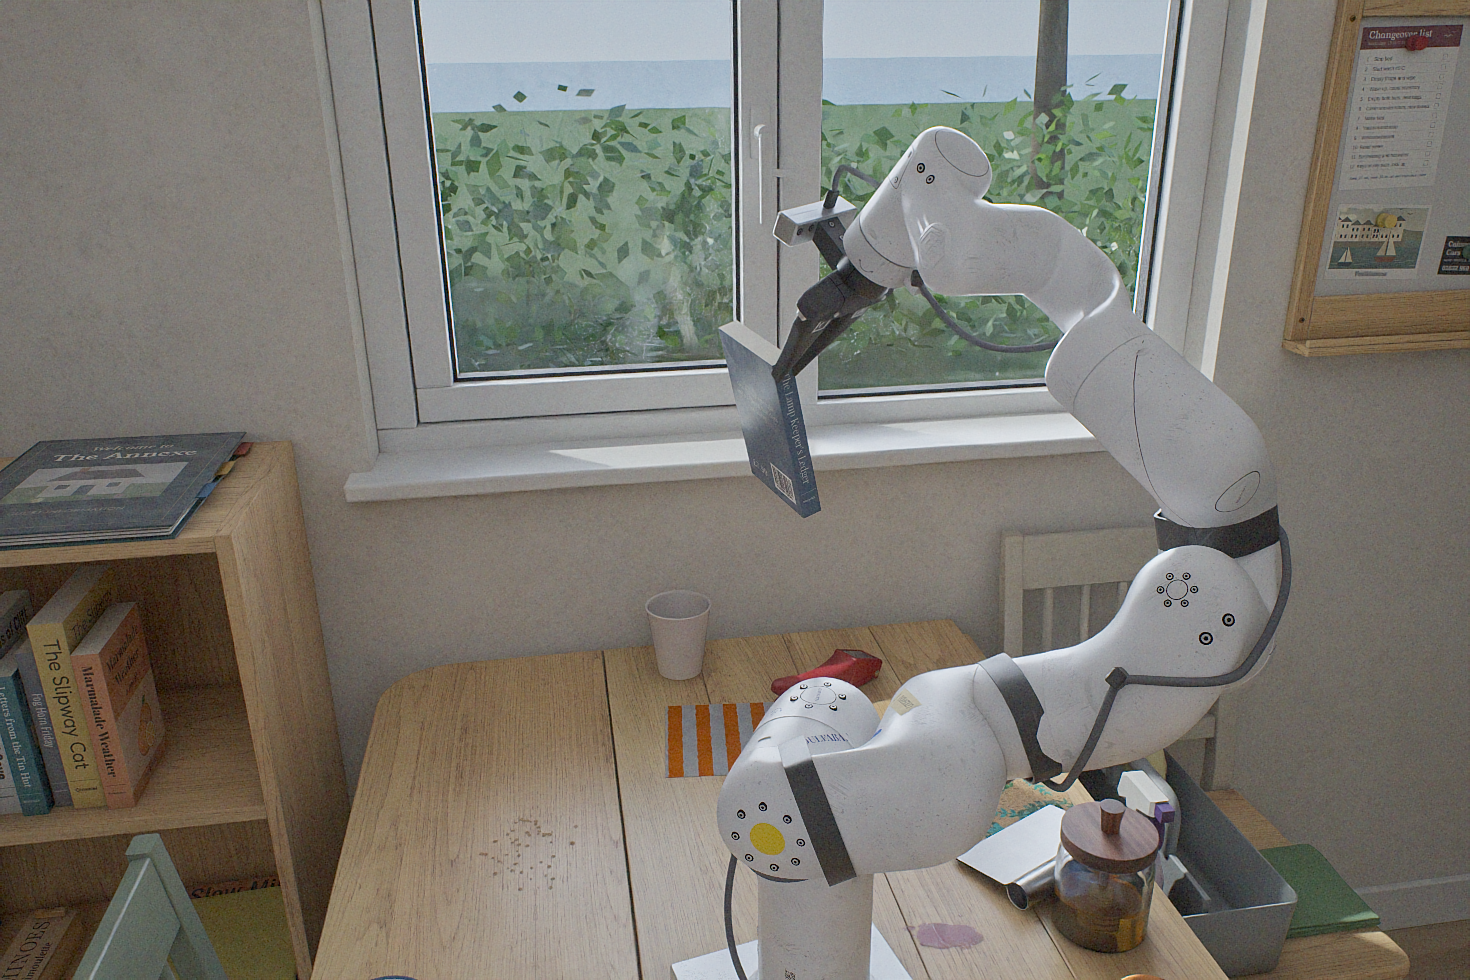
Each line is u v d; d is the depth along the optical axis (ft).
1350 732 6.435
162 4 4.229
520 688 5.042
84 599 4.188
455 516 5.119
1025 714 2.535
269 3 4.285
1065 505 5.613
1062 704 2.518
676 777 4.405
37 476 4.254
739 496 5.311
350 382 4.832
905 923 3.664
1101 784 5.355
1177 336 5.695
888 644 5.377
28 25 4.183
